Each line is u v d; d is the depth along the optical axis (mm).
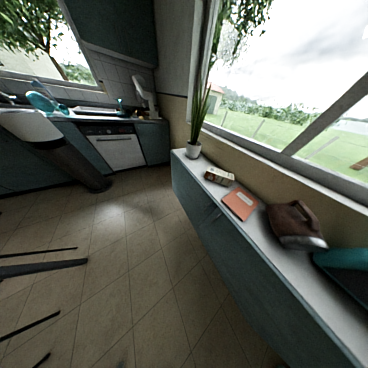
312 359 273
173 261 821
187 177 679
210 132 769
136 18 791
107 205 1116
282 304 303
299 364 324
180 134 1151
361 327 229
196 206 713
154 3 777
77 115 905
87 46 850
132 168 1666
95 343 517
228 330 606
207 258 871
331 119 307
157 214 1121
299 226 295
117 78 1133
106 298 631
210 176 559
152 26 858
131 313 602
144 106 1370
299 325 274
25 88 887
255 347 575
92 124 992
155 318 601
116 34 794
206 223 649
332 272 274
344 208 297
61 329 533
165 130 1390
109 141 1143
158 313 616
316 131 339
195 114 522
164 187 1465
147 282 710
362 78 250
